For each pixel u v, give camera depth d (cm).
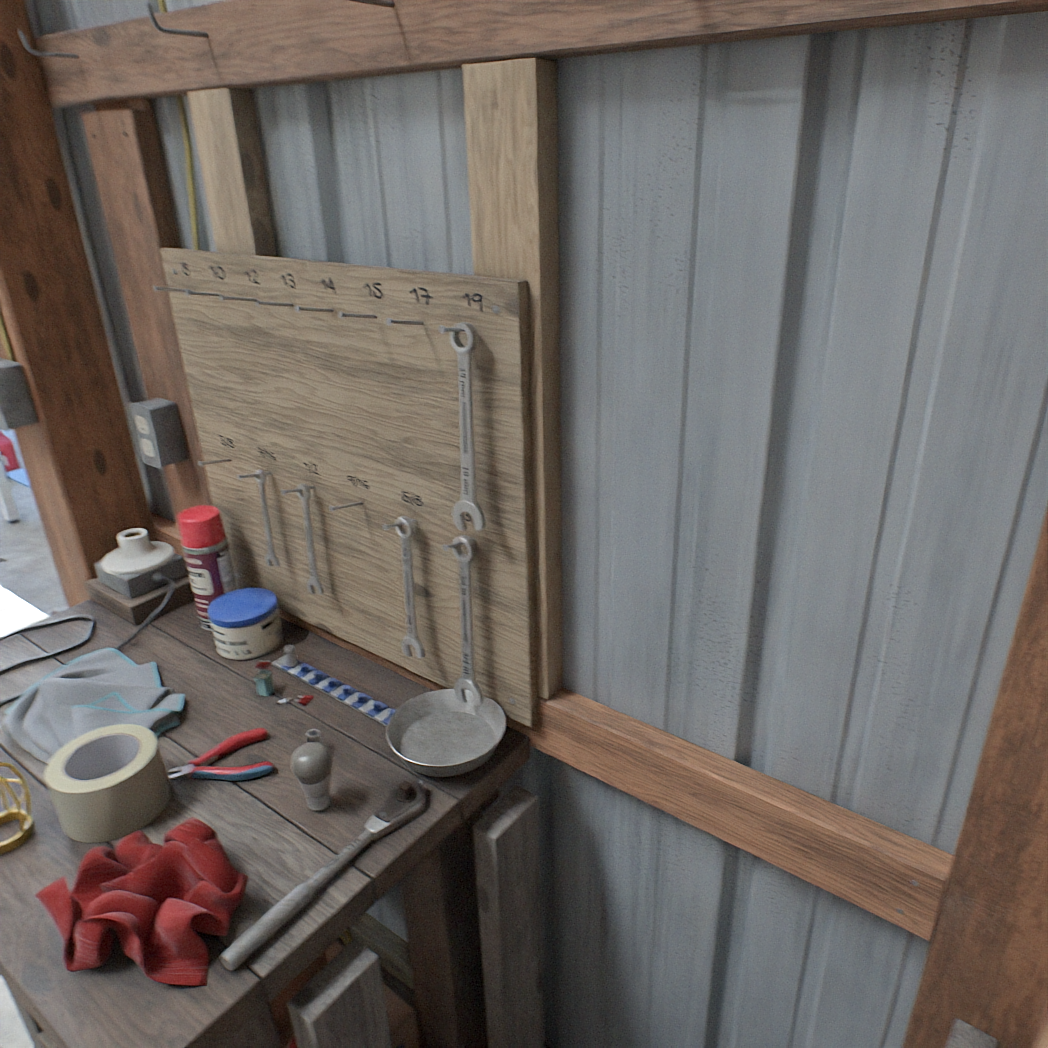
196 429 130.7
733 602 84.6
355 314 91.2
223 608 123.0
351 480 107.7
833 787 85.4
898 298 64.8
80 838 90.5
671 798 95.0
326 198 100.6
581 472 90.7
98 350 136.3
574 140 76.9
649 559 89.3
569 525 94.6
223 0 93.1
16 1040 156.8
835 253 67.3
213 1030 71.9
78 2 116.0
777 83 64.5
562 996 131.9
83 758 94.9
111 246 133.6
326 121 97.3
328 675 117.7
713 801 91.1
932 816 79.5
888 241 63.7
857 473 71.8
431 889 108.4
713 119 68.7
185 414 131.0
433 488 98.5
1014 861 71.8
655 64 69.7
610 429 86.6
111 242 126.0
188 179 115.3
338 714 110.7
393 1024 130.9
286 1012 136.1
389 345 94.2
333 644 126.5
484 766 100.8
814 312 71.0
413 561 105.9
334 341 99.8
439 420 93.6
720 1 61.3
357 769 100.7
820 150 66.0
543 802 119.6
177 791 97.8
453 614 104.8
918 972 87.5
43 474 139.4
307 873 86.3
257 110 101.4
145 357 132.2
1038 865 70.6
